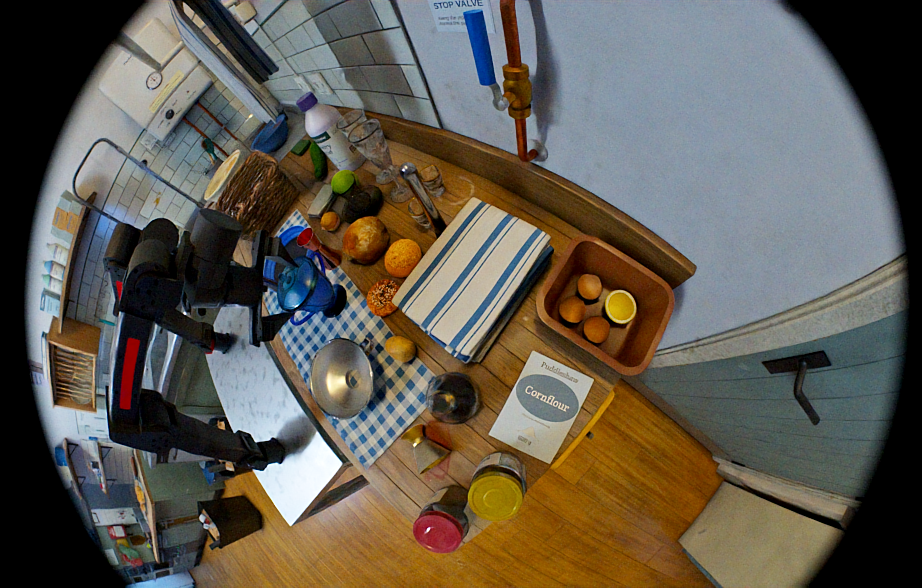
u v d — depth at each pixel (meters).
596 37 0.141
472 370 0.411
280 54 0.420
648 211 0.299
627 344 0.357
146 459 0.706
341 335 0.476
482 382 0.403
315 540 1.151
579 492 1.010
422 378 0.421
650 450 0.984
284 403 0.509
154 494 0.632
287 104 0.872
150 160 0.483
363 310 0.480
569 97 0.234
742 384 0.362
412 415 0.406
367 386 0.414
